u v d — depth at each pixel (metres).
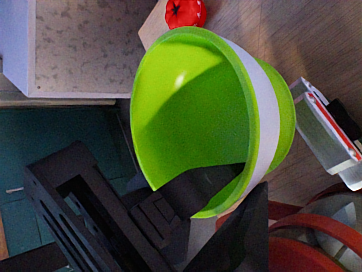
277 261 0.159
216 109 0.231
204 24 0.422
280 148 0.205
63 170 0.109
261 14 0.350
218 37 0.157
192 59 0.229
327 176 0.309
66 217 0.098
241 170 0.166
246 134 0.210
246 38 0.370
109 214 0.110
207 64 0.227
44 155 1.529
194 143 0.258
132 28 0.930
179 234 0.498
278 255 0.160
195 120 0.254
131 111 0.244
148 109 0.254
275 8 0.336
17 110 1.562
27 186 0.120
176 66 0.237
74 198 0.133
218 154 0.235
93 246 0.093
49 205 0.108
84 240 0.096
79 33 0.818
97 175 0.115
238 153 0.218
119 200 0.118
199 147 0.254
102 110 1.926
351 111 0.286
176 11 0.397
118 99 2.046
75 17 0.794
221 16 0.397
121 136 1.995
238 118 0.214
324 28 0.297
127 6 0.888
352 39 0.279
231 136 0.222
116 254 0.129
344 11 0.282
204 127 0.245
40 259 0.399
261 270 0.121
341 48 0.287
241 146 0.215
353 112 0.284
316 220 0.189
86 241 0.095
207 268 0.153
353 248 0.165
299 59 0.320
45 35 0.759
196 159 0.253
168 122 0.264
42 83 0.801
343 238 0.170
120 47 0.926
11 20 0.843
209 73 0.232
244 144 0.212
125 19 0.901
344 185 0.272
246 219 0.150
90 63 0.876
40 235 1.329
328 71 0.298
